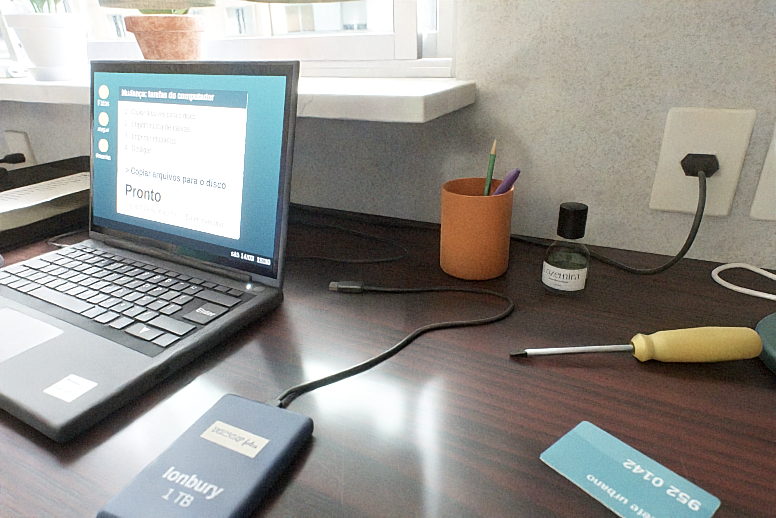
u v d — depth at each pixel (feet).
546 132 2.142
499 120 2.214
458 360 1.406
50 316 1.585
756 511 0.954
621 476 1.026
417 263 2.020
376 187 2.636
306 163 2.790
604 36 1.920
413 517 0.954
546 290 1.775
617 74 1.946
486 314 1.634
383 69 2.515
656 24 1.835
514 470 1.049
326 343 1.505
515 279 1.861
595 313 1.621
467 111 2.264
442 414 1.208
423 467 1.062
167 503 0.946
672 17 1.807
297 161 2.814
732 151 1.846
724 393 1.255
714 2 1.742
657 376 1.320
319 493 1.010
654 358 1.358
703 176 1.708
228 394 1.229
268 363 1.421
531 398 1.252
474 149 2.314
